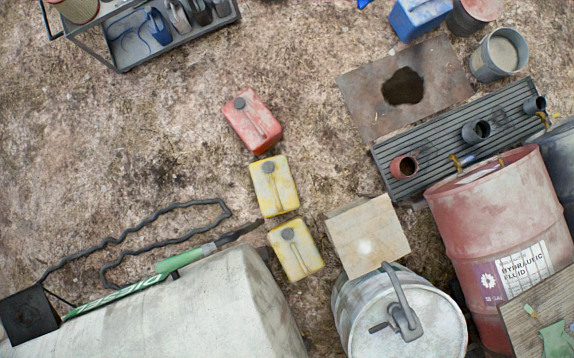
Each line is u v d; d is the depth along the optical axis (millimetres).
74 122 2783
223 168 2760
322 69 2802
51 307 1858
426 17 2489
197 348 1565
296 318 2696
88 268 2717
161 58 2810
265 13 2829
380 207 2020
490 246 1591
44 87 2801
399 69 2798
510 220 1544
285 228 2371
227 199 2747
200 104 2788
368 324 1833
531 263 1526
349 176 2756
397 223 2015
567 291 1385
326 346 2683
